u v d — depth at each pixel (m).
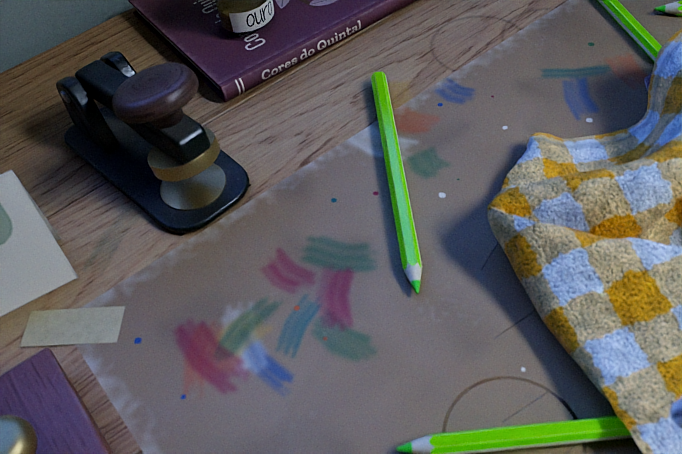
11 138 0.470
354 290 0.366
